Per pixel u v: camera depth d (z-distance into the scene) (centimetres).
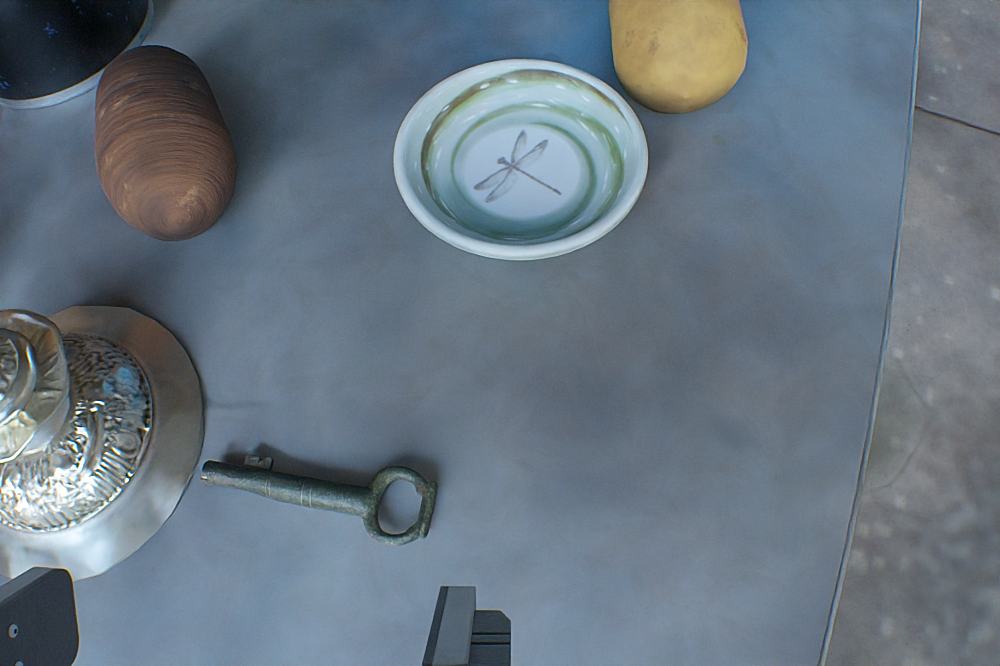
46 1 31.6
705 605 24.2
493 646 13.3
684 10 29.1
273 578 25.2
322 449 27.3
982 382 116.2
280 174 33.0
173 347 29.0
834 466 26.1
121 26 35.7
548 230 29.9
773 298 29.2
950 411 114.3
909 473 110.3
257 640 24.3
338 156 33.3
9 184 33.8
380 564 25.3
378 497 25.7
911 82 34.2
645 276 29.9
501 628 14.1
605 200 30.1
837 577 24.3
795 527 25.2
